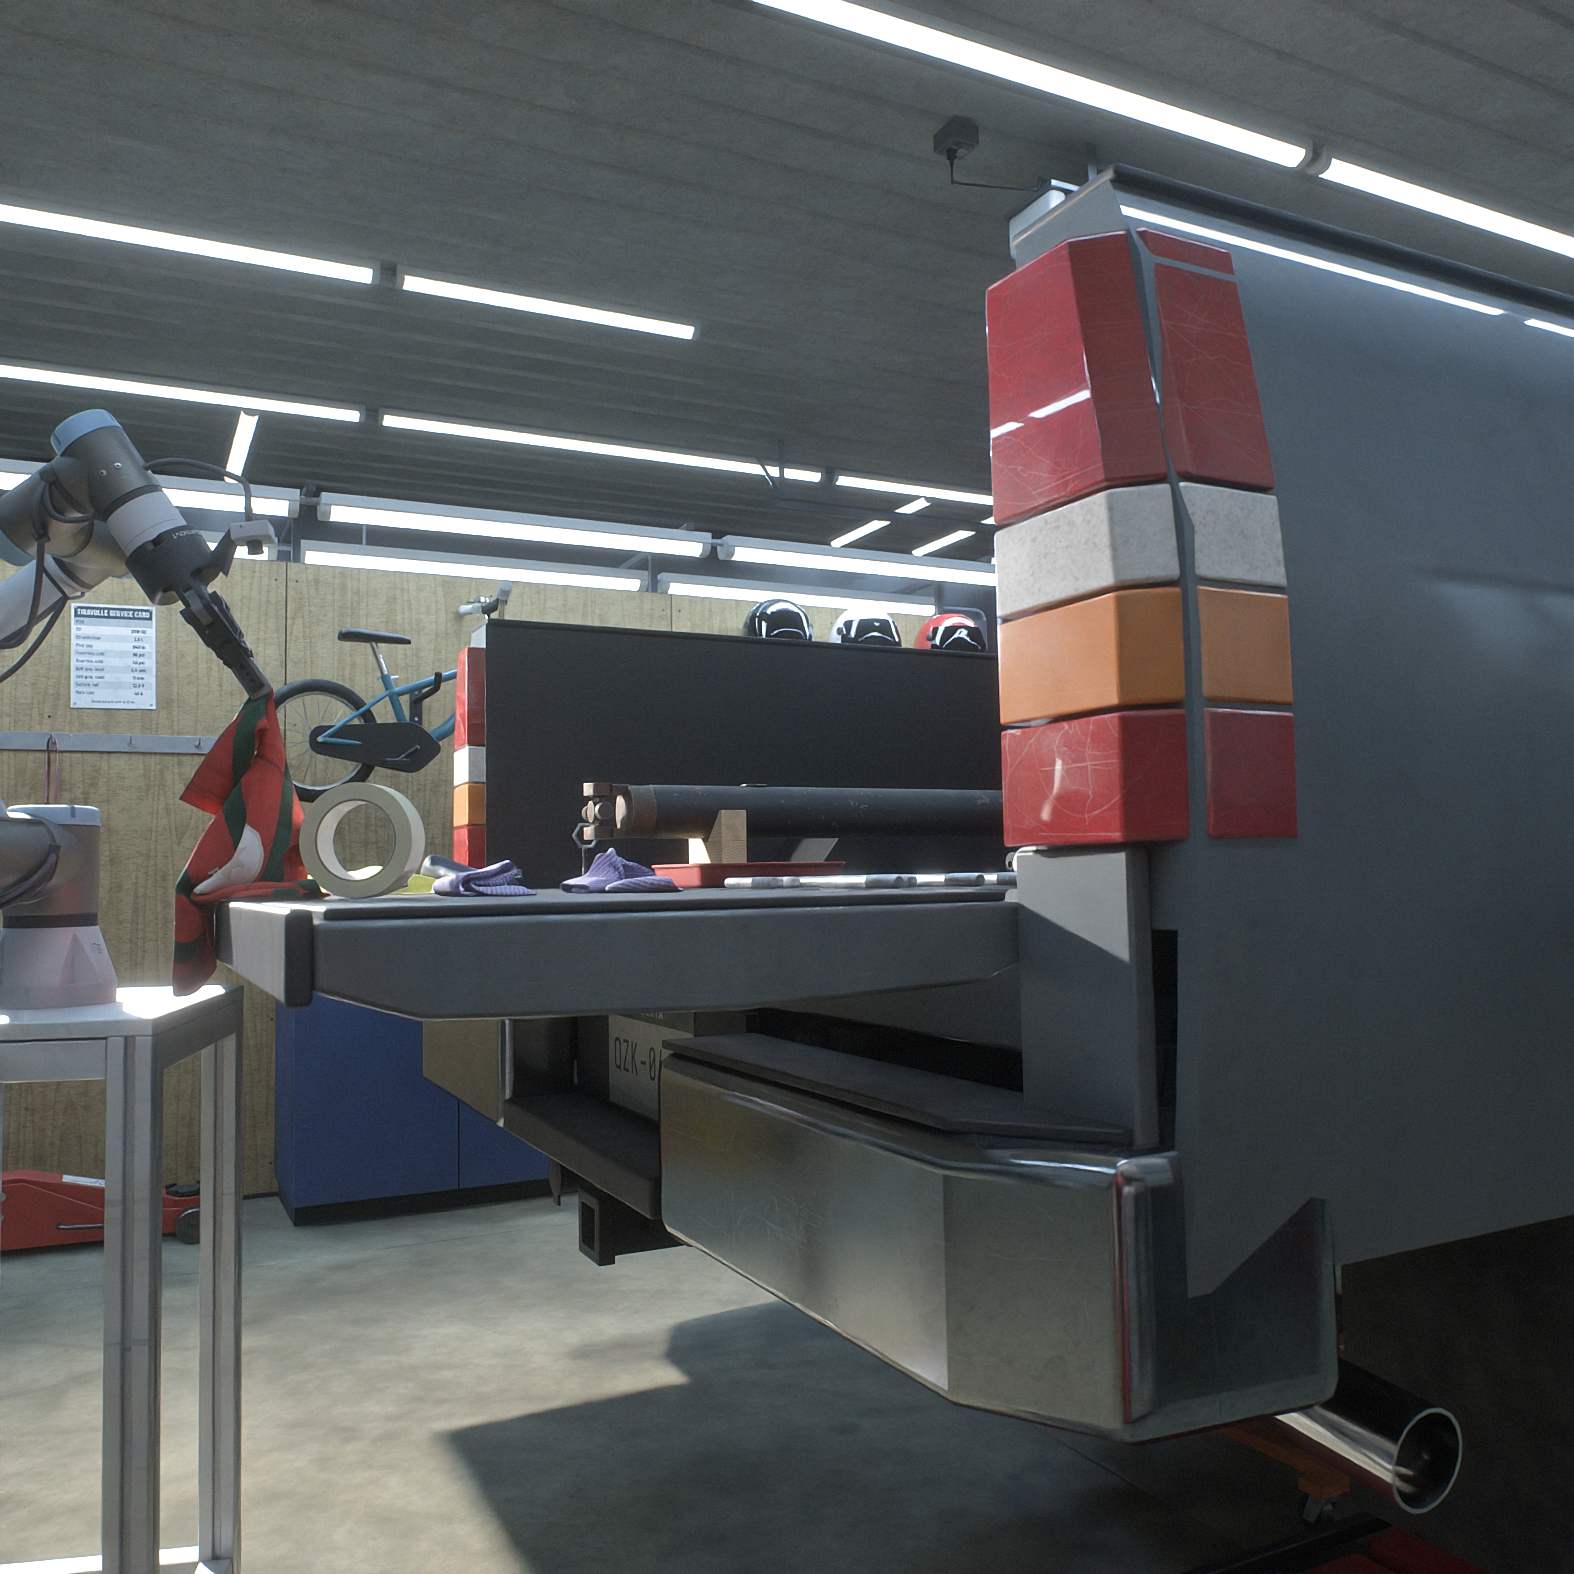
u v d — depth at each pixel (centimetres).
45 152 410.0
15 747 368.4
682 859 265.8
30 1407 232.8
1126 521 88.2
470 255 485.3
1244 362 92.7
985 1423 220.4
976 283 519.7
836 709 284.1
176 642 389.4
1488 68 380.7
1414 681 95.2
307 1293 297.1
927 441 704.7
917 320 550.2
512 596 435.8
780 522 864.0
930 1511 190.0
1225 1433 199.0
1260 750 87.6
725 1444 214.1
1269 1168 87.4
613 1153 152.9
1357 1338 126.7
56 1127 366.4
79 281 501.5
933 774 293.9
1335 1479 179.7
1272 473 91.1
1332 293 99.6
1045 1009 95.4
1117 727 87.6
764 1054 127.0
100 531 132.8
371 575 416.0
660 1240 167.8
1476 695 98.1
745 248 484.2
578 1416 226.3
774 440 698.8
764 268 503.8
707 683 271.1
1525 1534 111.0
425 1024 241.7
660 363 591.3
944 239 483.5
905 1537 182.6
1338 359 97.9
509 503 807.7
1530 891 99.6
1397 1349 122.7
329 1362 253.7
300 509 399.0
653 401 638.3
